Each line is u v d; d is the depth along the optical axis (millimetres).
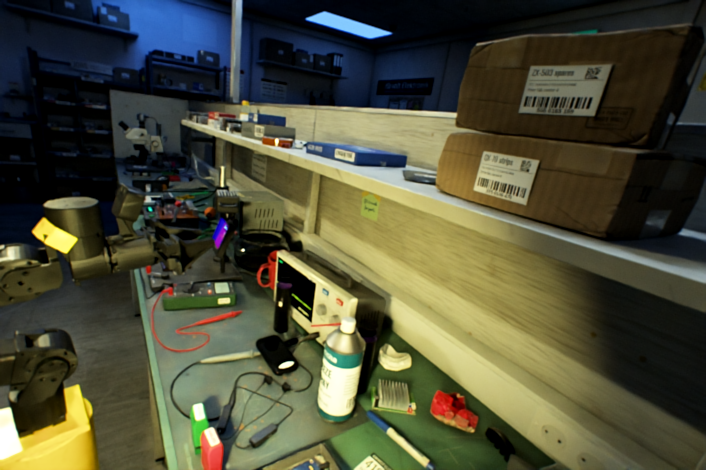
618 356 536
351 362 553
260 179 1754
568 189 353
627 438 528
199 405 522
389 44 5648
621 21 3178
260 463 512
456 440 596
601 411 561
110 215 3871
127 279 2544
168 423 560
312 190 1237
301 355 762
